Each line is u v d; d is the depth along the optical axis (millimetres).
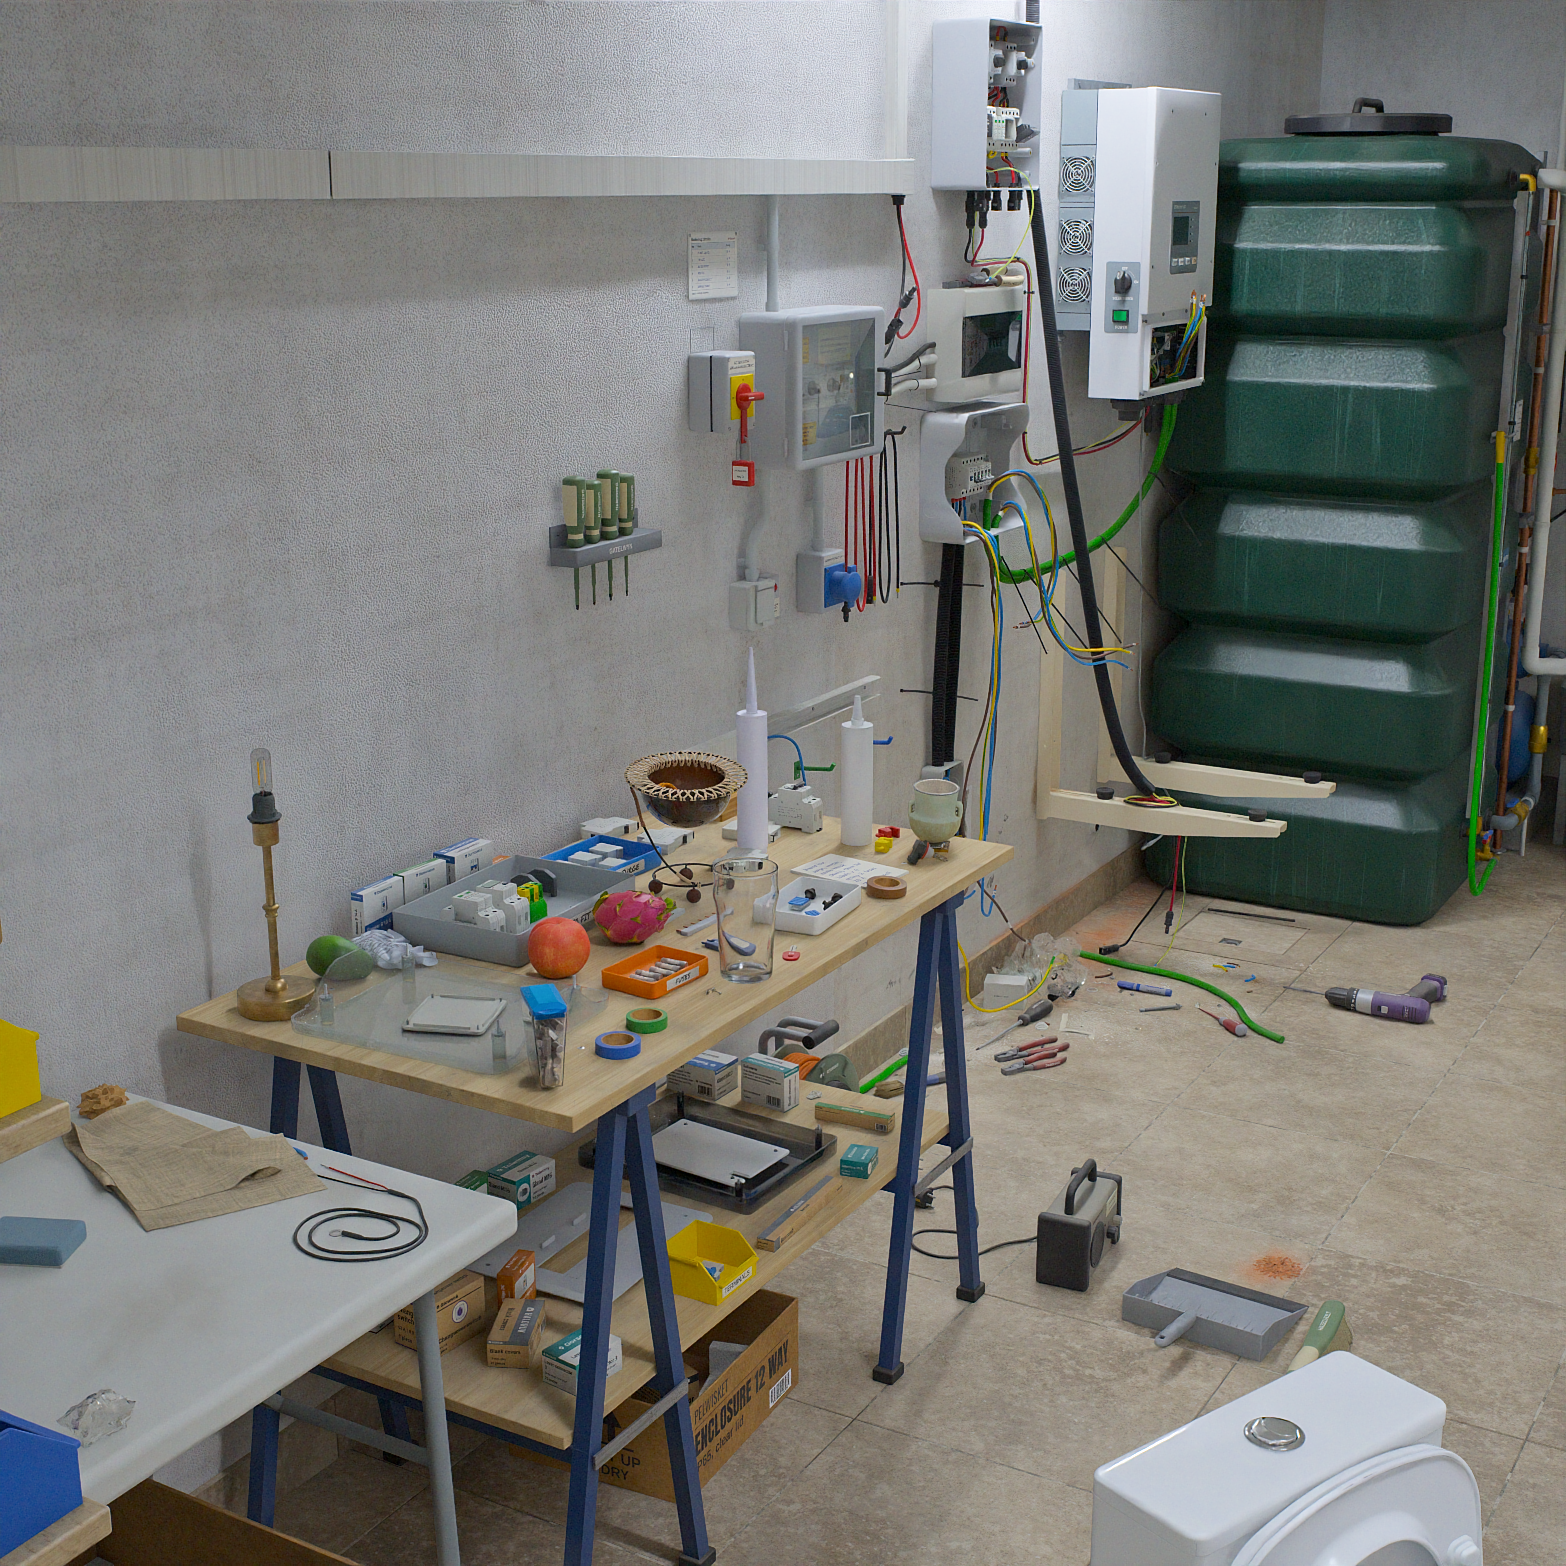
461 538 3179
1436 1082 4521
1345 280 5129
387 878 3042
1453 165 4962
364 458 2973
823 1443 3229
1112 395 4891
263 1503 2921
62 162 2413
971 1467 3167
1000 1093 4475
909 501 4414
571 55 3253
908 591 4464
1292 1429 1858
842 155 3994
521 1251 2952
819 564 4017
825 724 4229
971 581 4722
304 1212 2345
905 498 4397
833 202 3988
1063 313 4906
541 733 3416
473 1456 3199
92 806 2631
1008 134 4412
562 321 3322
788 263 3878
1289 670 5441
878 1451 3208
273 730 2889
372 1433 2470
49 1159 2474
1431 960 5233
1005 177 4480
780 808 3524
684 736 3786
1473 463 5174
